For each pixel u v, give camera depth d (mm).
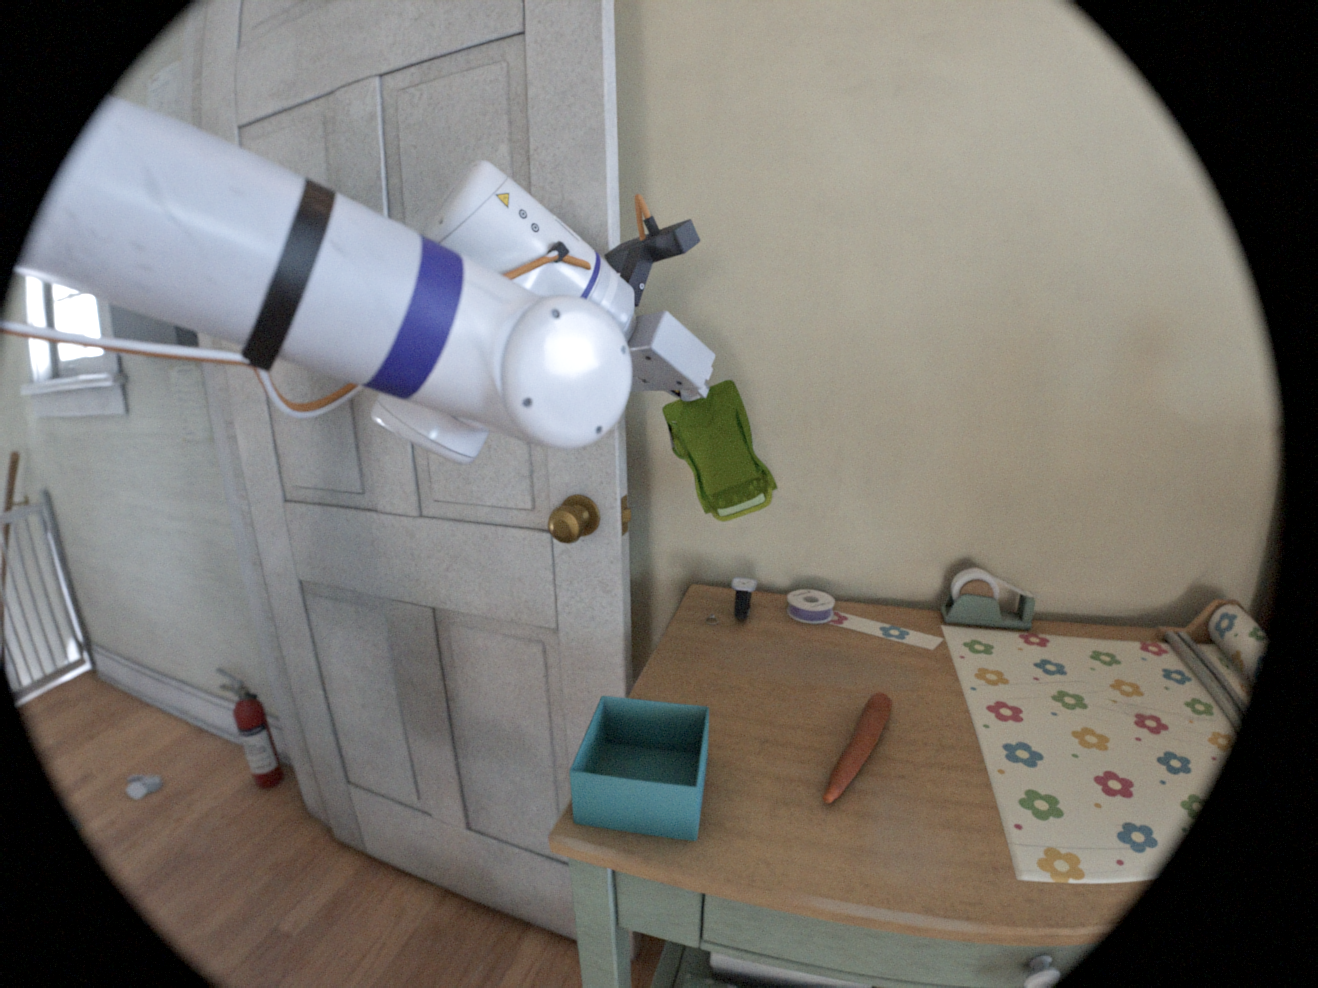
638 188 865
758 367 877
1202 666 604
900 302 788
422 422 457
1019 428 776
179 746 1596
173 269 233
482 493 855
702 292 875
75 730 1597
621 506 779
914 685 664
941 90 698
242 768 1528
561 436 360
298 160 827
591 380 366
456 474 863
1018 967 380
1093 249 687
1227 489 692
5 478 1936
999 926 359
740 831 472
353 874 1209
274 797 1428
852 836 459
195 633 1597
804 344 846
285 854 1248
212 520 1422
